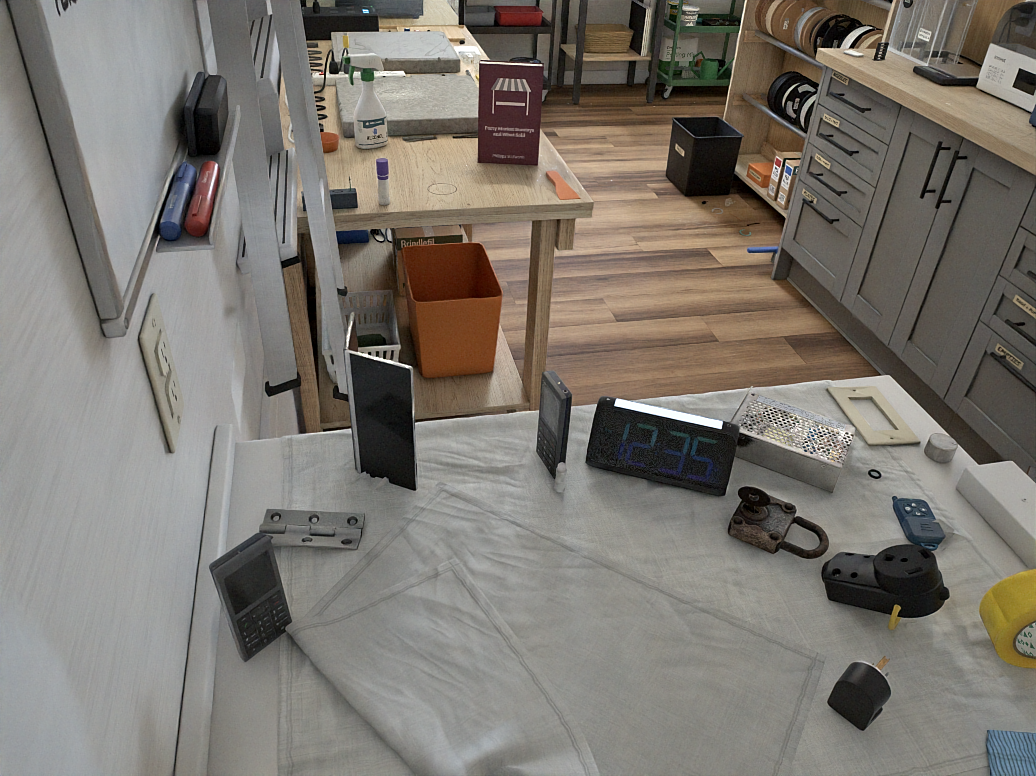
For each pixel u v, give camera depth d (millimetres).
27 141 407
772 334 2894
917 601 680
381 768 600
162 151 689
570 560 775
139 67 628
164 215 626
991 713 657
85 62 485
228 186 1170
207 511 774
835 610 740
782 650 701
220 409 926
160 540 601
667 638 706
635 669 679
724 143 3771
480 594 736
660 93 5350
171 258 735
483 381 2201
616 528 814
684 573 770
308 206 1164
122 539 508
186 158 769
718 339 2849
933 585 681
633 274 3219
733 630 716
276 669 665
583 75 5396
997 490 839
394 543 783
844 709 644
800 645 706
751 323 2950
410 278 2345
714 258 3371
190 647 650
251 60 1002
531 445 914
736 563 783
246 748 608
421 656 679
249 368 1222
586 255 3337
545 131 4600
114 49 556
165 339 649
